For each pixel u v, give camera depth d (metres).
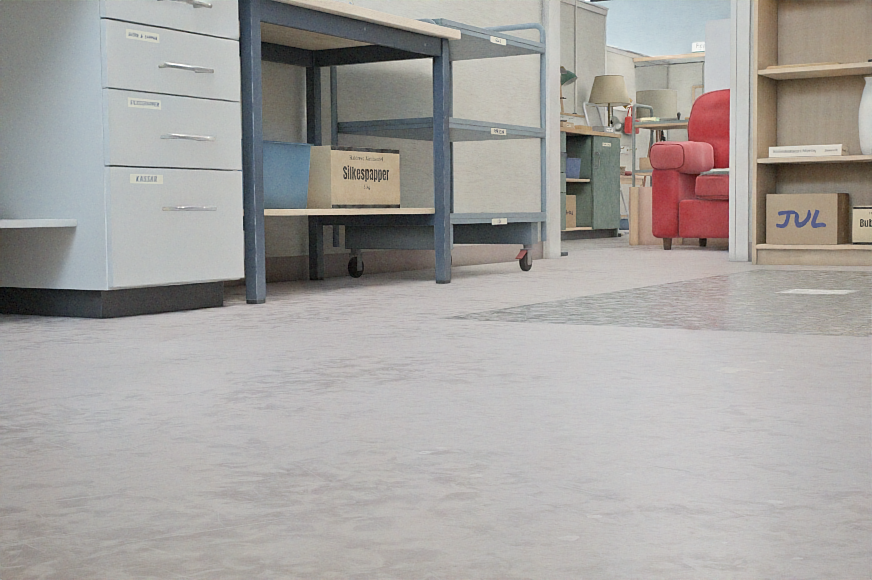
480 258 5.682
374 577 0.839
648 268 5.142
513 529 0.961
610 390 1.692
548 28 6.146
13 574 0.856
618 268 5.168
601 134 10.407
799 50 5.521
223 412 1.539
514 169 5.950
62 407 1.593
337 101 4.696
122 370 1.963
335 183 3.911
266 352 2.194
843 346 2.199
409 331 2.551
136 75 2.934
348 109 4.759
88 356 2.162
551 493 1.082
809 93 5.510
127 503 1.061
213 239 3.180
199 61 3.119
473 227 5.109
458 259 5.510
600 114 11.288
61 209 2.956
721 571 0.846
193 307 3.206
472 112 5.586
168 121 3.029
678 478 1.137
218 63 3.180
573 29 11.389
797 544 0.912
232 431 1.405
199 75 3.120
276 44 4.261
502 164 5.844
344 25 3.680
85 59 2.884
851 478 1.131
